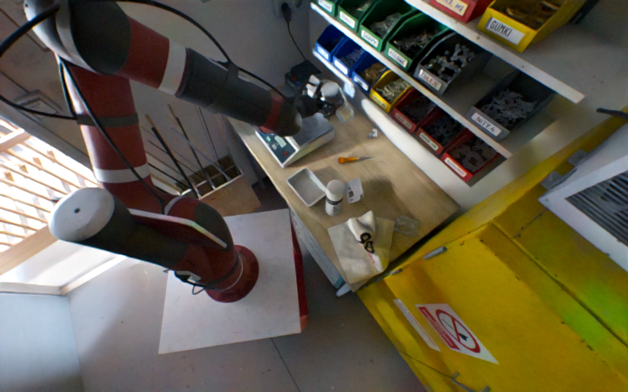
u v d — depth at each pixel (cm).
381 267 87.2
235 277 74.0
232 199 161.0
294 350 150.8
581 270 33.4
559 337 33.1
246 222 95.1
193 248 53.3
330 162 110.1
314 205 101.0
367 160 110.1
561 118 56.7
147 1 33.3
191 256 52.8
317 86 73.5
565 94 40.0
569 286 32.5
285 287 84.2
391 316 109.7
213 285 67.2
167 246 44.6
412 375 143.8
